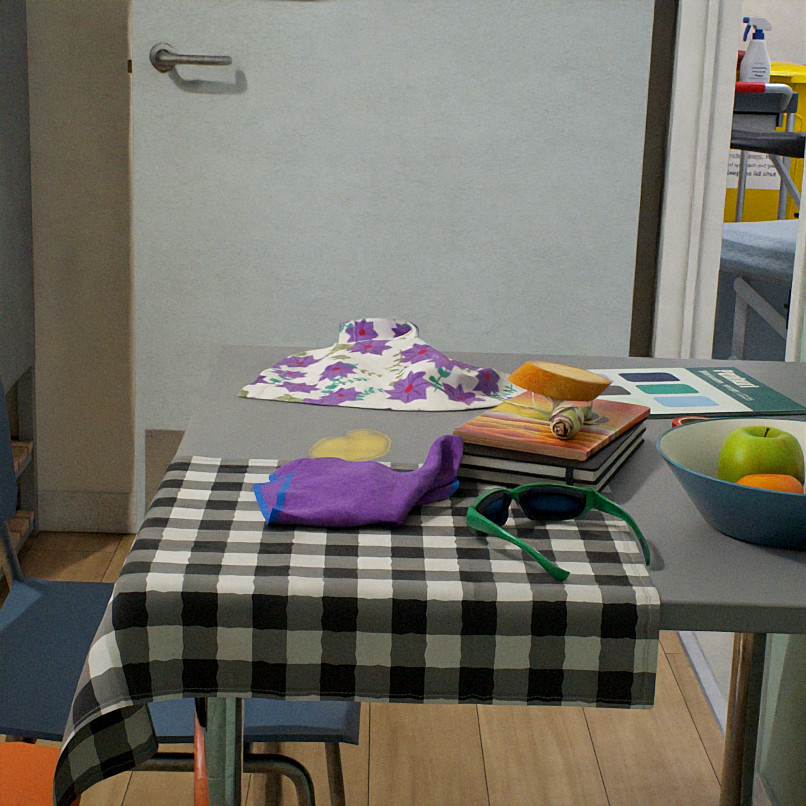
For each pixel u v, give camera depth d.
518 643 1.212
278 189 3.200
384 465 1.441
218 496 1.417
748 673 2.023
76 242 3.356
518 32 3.121
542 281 3.243
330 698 1.223
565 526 1.370
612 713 2.722
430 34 3.123
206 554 1.275
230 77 3.146
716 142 3.188
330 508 1.345
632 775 2.512
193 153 3.184
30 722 1.600
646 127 3.308
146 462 3.344
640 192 3.197
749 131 3.635
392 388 1.779
